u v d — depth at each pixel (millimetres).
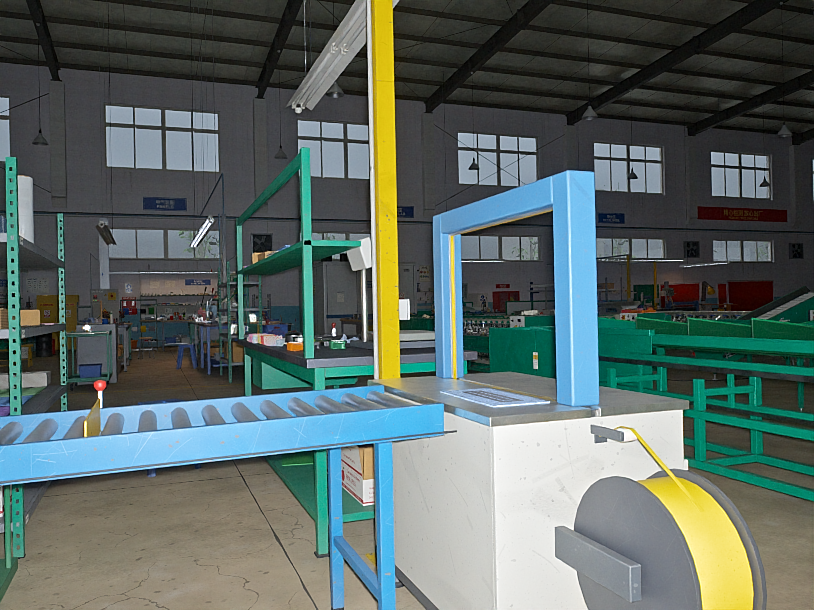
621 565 1524
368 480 3086
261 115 22467
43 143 17196
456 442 1930
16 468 1551
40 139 16908
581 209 1852
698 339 4445
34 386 4323
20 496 2981
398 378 2687
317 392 2326
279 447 1759
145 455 1646
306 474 3685
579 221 1850
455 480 1941
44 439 1783
